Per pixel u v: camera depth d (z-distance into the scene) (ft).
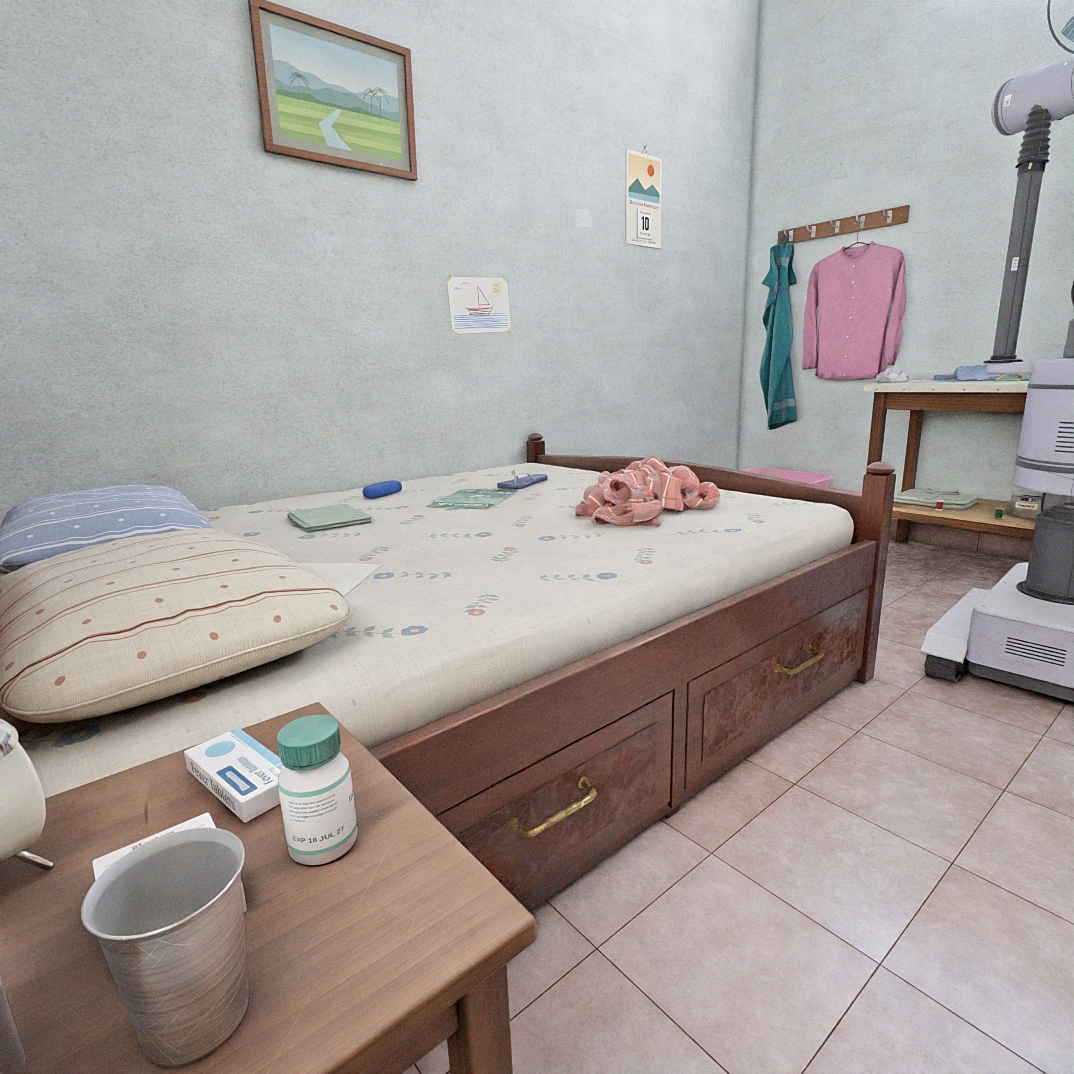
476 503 6.045
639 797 3.864
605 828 3.711
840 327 10.494
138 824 1.655
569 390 9.507
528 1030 2.874
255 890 1.428
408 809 1.679
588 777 3.511
